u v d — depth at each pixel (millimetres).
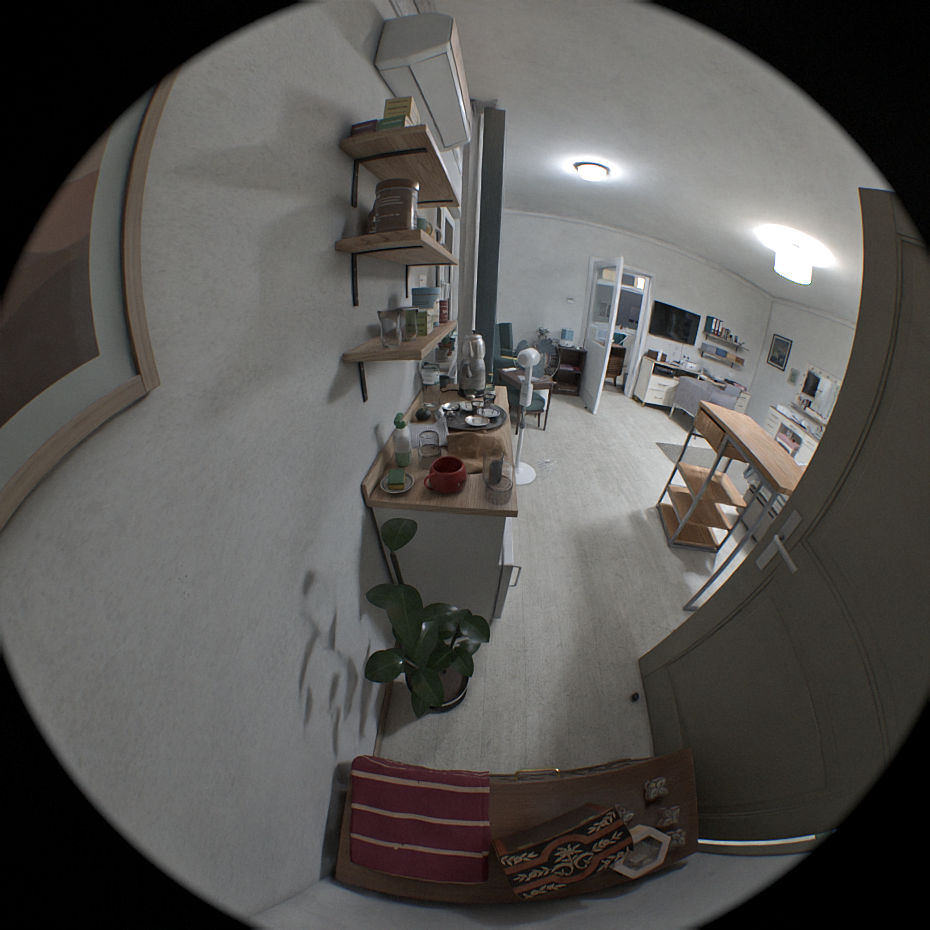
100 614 84
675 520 1927
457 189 1694
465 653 787
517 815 378
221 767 152
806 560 392
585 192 1894
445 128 600
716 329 3273
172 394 199
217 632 258
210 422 269
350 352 617
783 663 360
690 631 831
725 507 2147
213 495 284
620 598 1479
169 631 175
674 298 3300
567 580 1601
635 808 333
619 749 784
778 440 2938
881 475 174
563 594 1522
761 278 2224
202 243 163
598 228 2872
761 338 3269
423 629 629
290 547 473
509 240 3145
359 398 757
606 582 1578
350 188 420
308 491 539
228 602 294
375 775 449
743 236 1389
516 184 1979
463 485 890
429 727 921
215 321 238
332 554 647
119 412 128
